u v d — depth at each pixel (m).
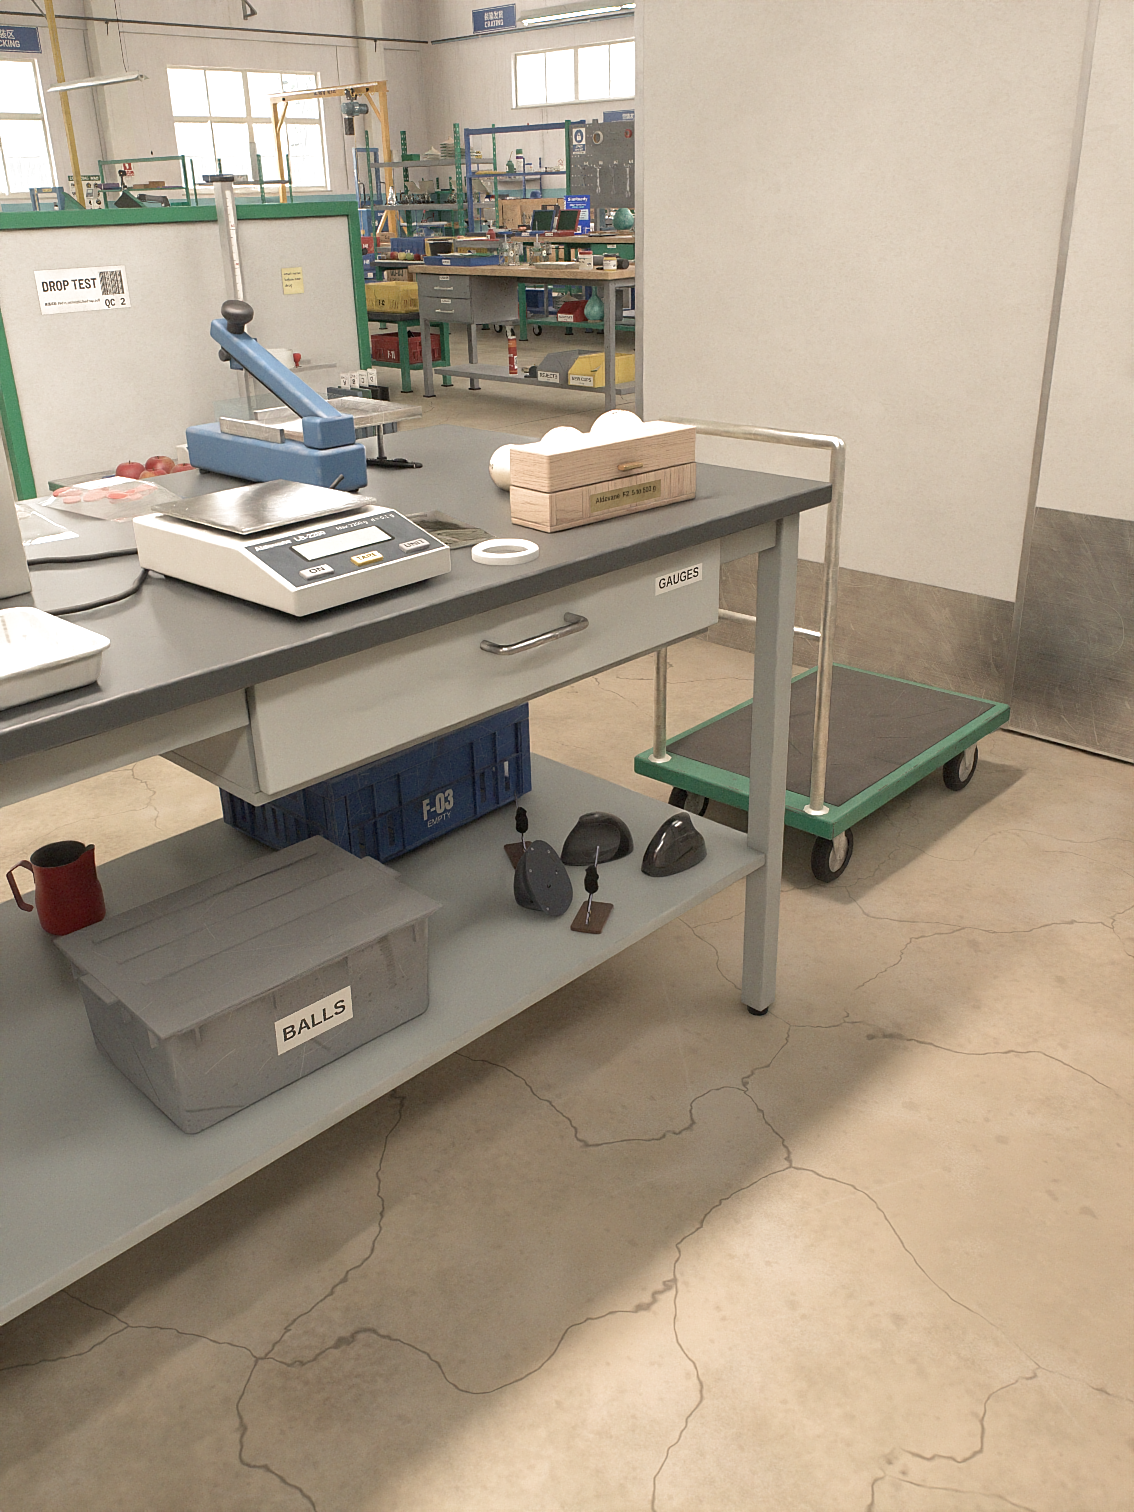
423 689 1.323
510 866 1.899
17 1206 1.281
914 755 2.502
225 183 3.510
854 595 3.318
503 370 8.105
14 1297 1.175
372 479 1.807
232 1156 1.340
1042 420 2.753
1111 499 2.703
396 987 1.512
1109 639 2.798
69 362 3.511
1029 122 2.659
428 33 27.386
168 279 3.649
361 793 1.837
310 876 1.579
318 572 1.215
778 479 1.739
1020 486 2.916
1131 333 2.573
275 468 1.727
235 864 1.926
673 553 1.557
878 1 2.802
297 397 1.686
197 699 1.098
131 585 1.342
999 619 3.051
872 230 2.976
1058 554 2.819
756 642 1.802
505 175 11.741
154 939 1.454
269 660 1.140
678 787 2.487
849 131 2.941
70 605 1.281
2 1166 1.335
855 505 3.236
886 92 2.852
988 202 2.769
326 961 1.408
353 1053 1.496
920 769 2.470
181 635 1.184
